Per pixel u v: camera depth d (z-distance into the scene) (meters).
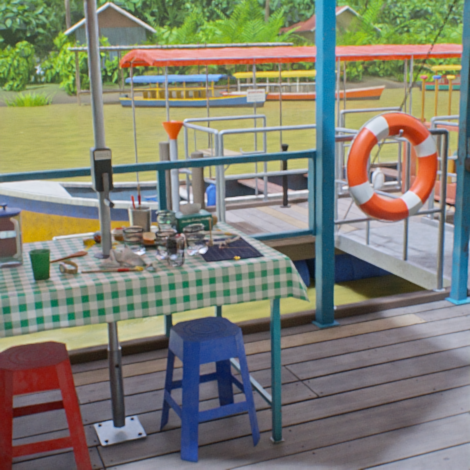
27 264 2.596
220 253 2.651
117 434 2.827
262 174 5.719
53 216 7.071
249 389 2.720
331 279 3.905
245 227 6.408
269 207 7.286
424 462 2.586
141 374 3.402
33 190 7.168
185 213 3.030
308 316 3.994
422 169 3.995
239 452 2.691
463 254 4.212
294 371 3.382
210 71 44.837
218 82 44.841
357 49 7.971
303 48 7.771
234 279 2.505
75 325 2.316
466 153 4.053
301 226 6.381
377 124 3.818
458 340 3.700
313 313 4.010
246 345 3.708
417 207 3.986
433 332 3.819
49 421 2.972
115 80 46.007
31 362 2.445
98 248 2.799
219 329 2.698
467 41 3.940
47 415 3.024
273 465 2.594
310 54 7.485
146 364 3.508
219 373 2.947
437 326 3.903
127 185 8.486
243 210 7.168
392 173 9.233
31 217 7.072
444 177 4.172
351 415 2.947
